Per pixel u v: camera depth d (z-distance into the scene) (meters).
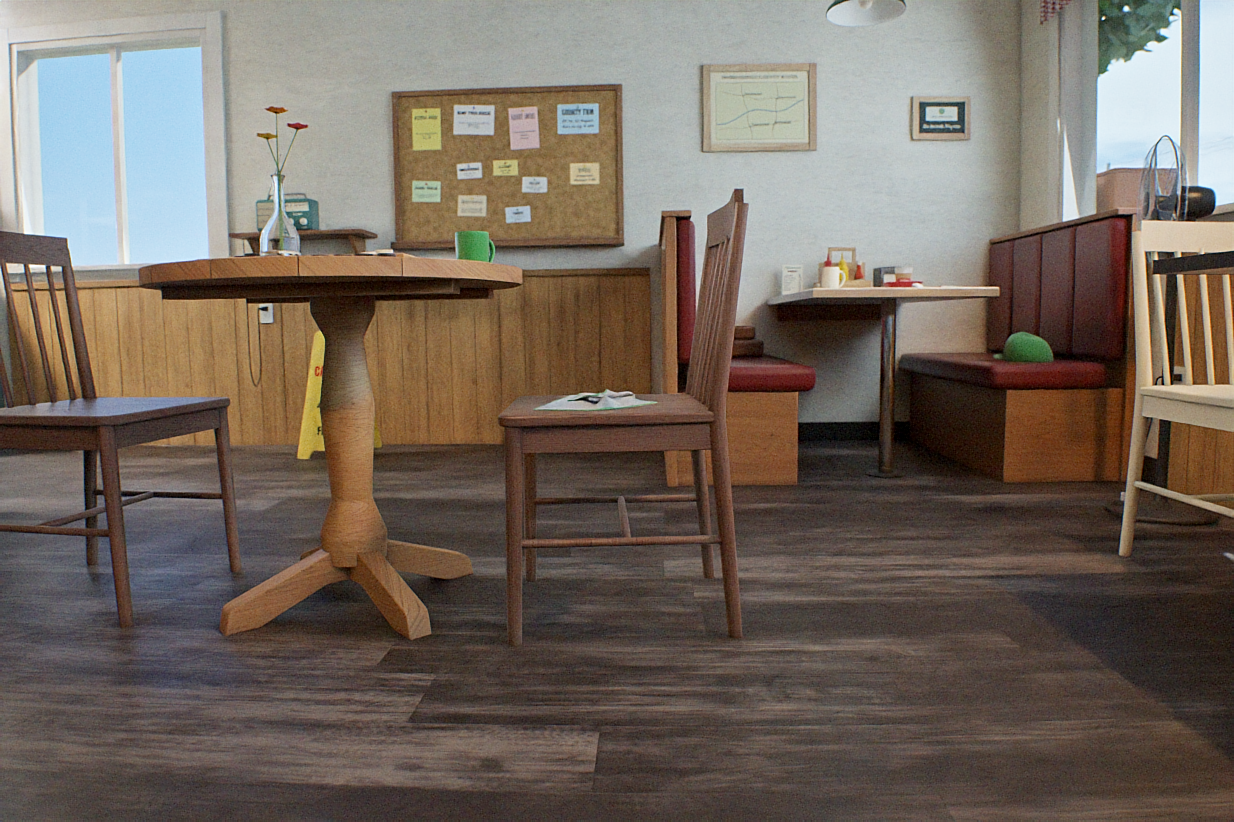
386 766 1.099
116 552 1.596
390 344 4.144
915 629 1.572
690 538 1.533
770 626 1.607
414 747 1.151
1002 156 3.941
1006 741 1.133
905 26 3.895
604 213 4.032
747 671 1.399
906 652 1.462
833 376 4.085
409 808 0.999
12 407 1.763
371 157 4.060
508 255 4.085
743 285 4.056
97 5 4.030
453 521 2.516
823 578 1.904
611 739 1.172
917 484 2.979
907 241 4.002
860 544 2.189
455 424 4.174
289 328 4.155
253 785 1.046
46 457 3.852
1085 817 0.944
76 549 2.197
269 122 4.061
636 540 1.528
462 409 4.164
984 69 3.901
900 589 1.812
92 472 2.022
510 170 4.026
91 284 4.162
